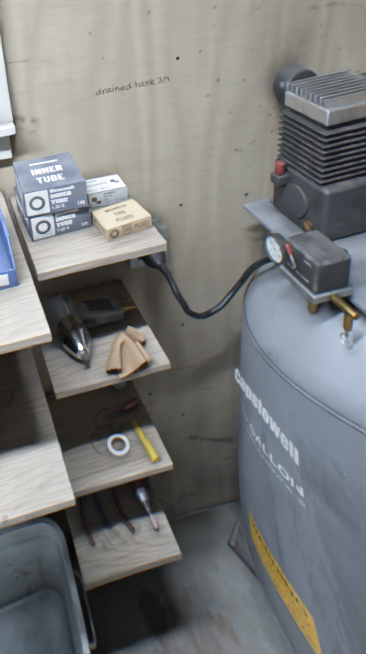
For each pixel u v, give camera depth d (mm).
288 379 1012
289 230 1160
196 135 1244
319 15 1190
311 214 1108
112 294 1306
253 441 1204
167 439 1621
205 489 1737
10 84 1115
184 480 1705
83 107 1165
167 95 1192
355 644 1150
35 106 1143
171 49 1153
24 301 864
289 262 993
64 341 1133
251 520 1342
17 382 1198
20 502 954
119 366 1065
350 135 1029
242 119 1251
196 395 1572
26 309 847
